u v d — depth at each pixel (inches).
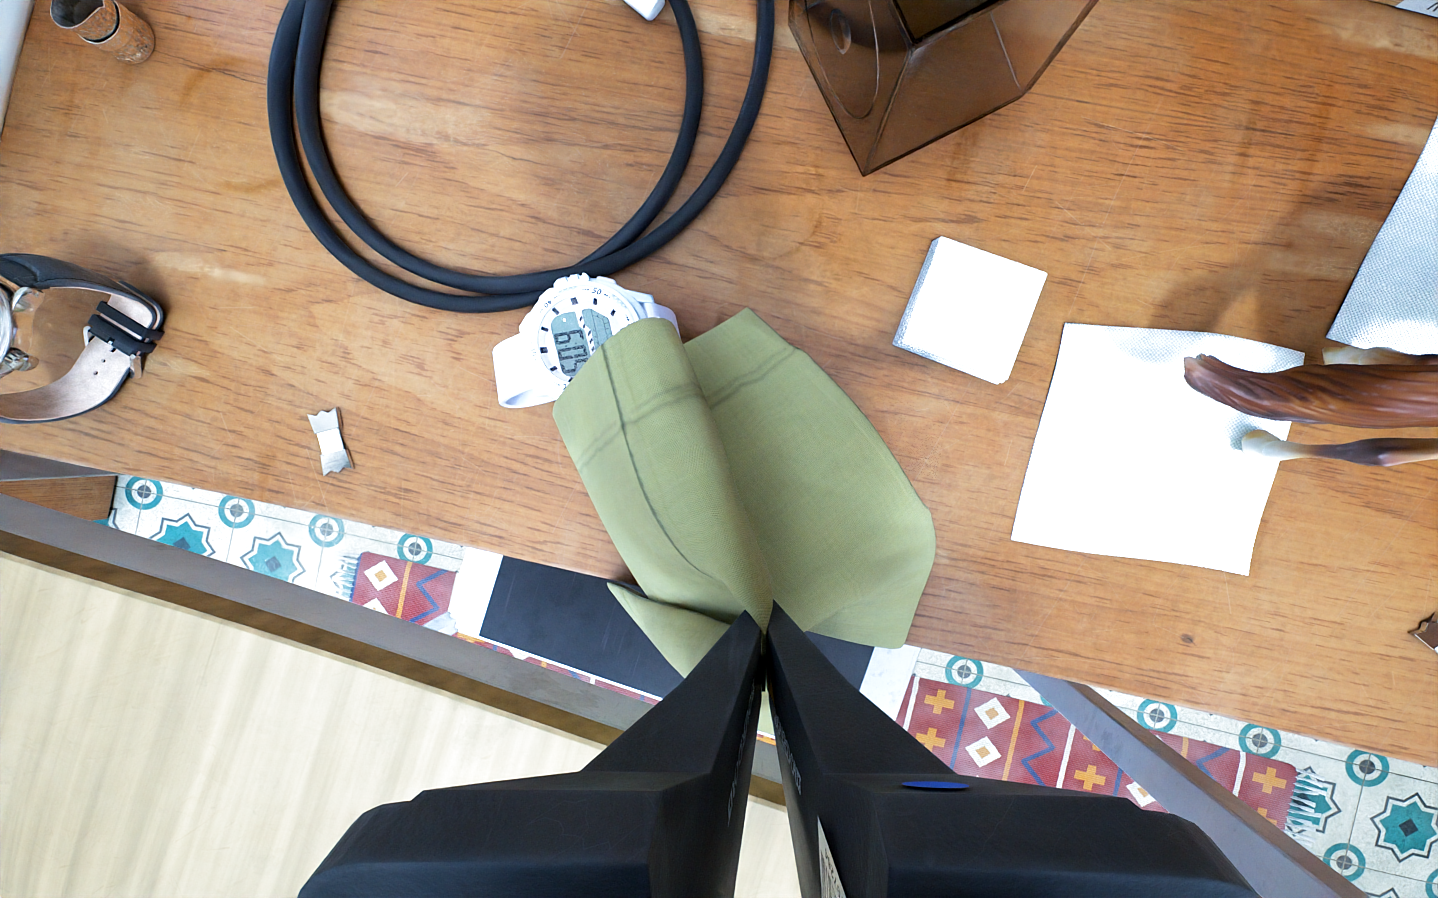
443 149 9.29
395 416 9.45
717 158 9.12
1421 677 8.94
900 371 9.11
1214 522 8.95
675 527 4.81
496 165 9.26
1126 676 9.11
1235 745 42.35
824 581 6.14
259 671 8.32
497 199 9.28
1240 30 8.76
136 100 9.46
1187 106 8.81
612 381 5.38
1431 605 8.90
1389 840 42.13
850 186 9.05
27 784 8.50
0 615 8.44
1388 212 8.75
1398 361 7.34
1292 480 8.92
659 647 6.73
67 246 9.58
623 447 5.31
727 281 9.17
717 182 8.85
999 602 9.15
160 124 9.46
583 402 6.35
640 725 2.92
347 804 8.33
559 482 9.38
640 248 8.82
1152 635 9.07
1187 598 9.03
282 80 9.12
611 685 43.86
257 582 9.76
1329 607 8.96
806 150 9.06
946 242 8.70
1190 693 9.08
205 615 8.37
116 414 9.63
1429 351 8.75
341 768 8.32
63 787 8.48
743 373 6.53
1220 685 9.05
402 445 9.46
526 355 6.96
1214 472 8.94
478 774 8.24
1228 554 8.93
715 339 6.75
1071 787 42.72
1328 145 8.76
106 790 8.46
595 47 9.14
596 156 9.19
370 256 9.39
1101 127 8.87
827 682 3.32
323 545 44.65
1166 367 8.89
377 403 9.46
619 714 9.24
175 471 9.63
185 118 9.44
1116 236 8.91
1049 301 8.98
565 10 9.14
